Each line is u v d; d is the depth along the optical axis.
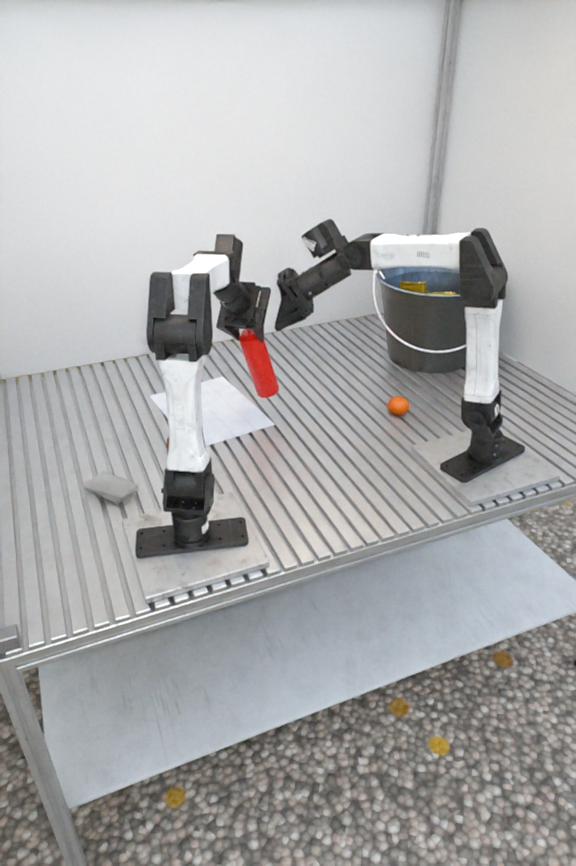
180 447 1.064
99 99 1.523
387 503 1.280
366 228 1.954
